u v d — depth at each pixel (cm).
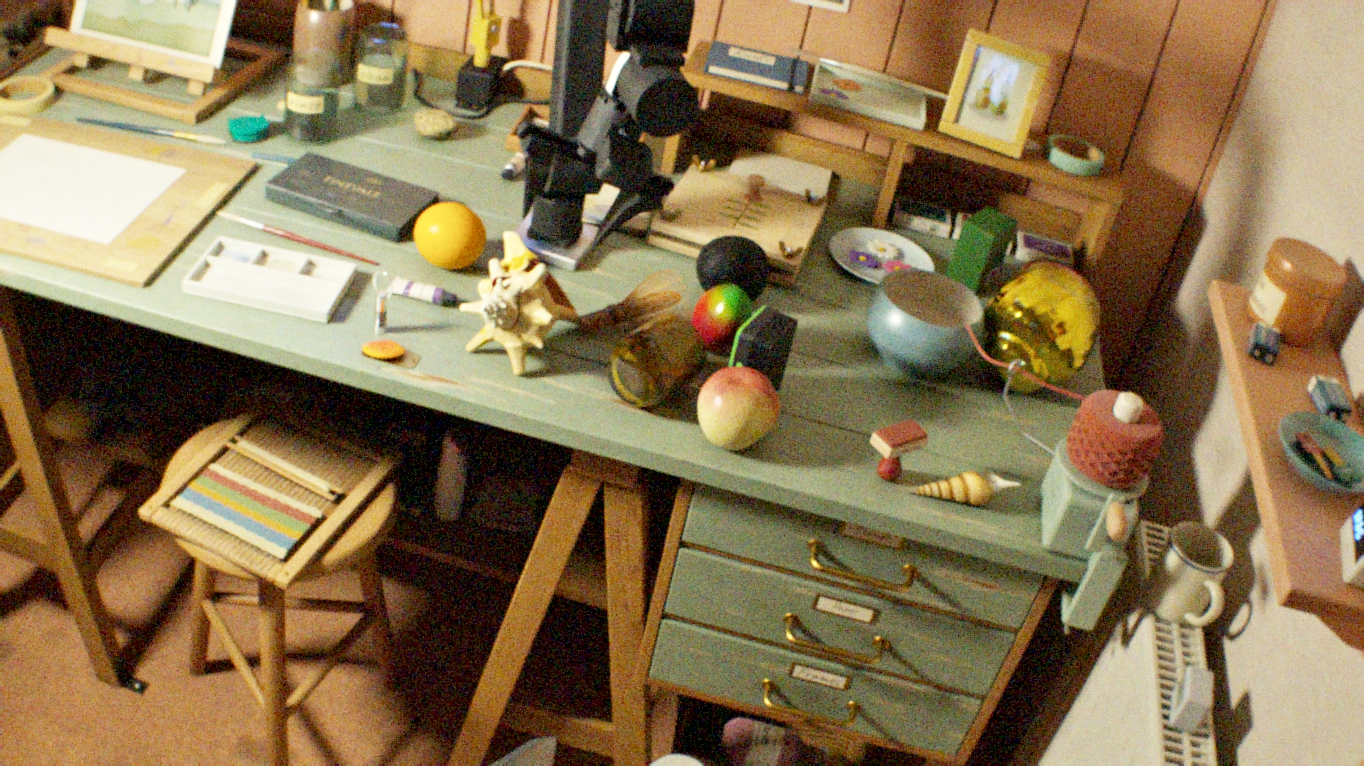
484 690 169.5
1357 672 101.0
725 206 169.5
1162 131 179.3
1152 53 173.1
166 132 166.2
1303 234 139.9
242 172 161.0
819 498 133.4
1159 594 132.9
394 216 155.7
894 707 152.8
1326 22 143.8
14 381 155.8
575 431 134.5
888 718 154.1
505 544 196.1
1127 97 177.7
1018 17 174.5
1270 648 121.3
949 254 179.0
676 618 151.6
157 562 211.4
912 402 149.2
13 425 160.5
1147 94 177.2
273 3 194.0
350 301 144.6
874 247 173.8
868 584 138.0
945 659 146.9
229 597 184.1
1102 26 172.6
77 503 217.6
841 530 139.0
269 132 172.3
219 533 154.1
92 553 180.6
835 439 141.1
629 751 170.9
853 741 206.0
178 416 203.7
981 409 150.8
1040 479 142.3
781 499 134.4
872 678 150.7
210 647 199.9
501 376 138.9
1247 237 160.3
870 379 151.3
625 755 171.5
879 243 174.8
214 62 171.6
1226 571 129.9
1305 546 95.9
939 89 183.1
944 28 177.8
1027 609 140.5
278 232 151.8
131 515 191.7
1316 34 146.9
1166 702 124.0
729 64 173.9
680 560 145.8
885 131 171.5
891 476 136.0
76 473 223.3
